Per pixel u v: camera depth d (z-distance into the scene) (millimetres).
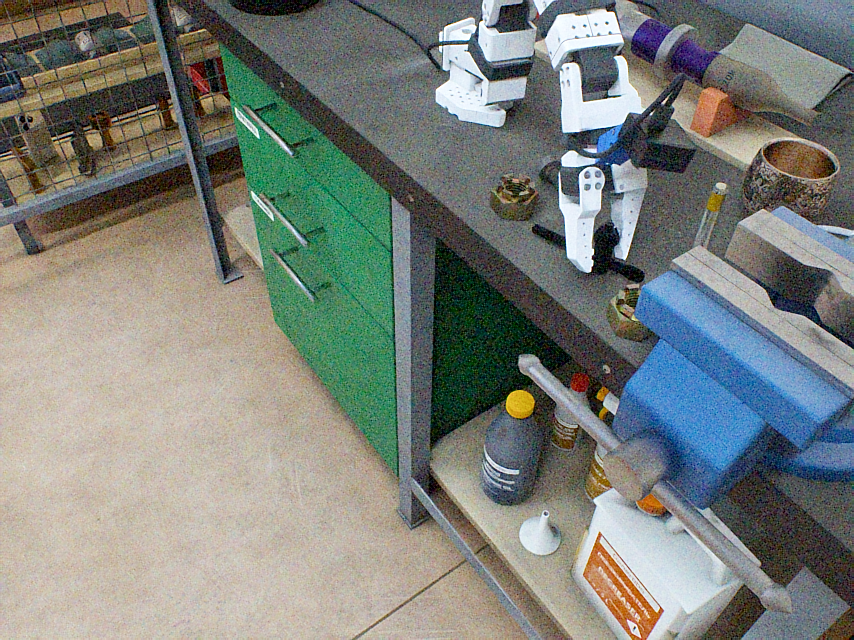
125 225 2045
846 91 899
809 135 829
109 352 1723
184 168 2235
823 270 447
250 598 1325
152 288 1873
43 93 1758
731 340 414
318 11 1034
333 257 1151
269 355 1723
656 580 937
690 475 446
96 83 1793
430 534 1415
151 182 2184
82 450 1536
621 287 654
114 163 1904
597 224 715
